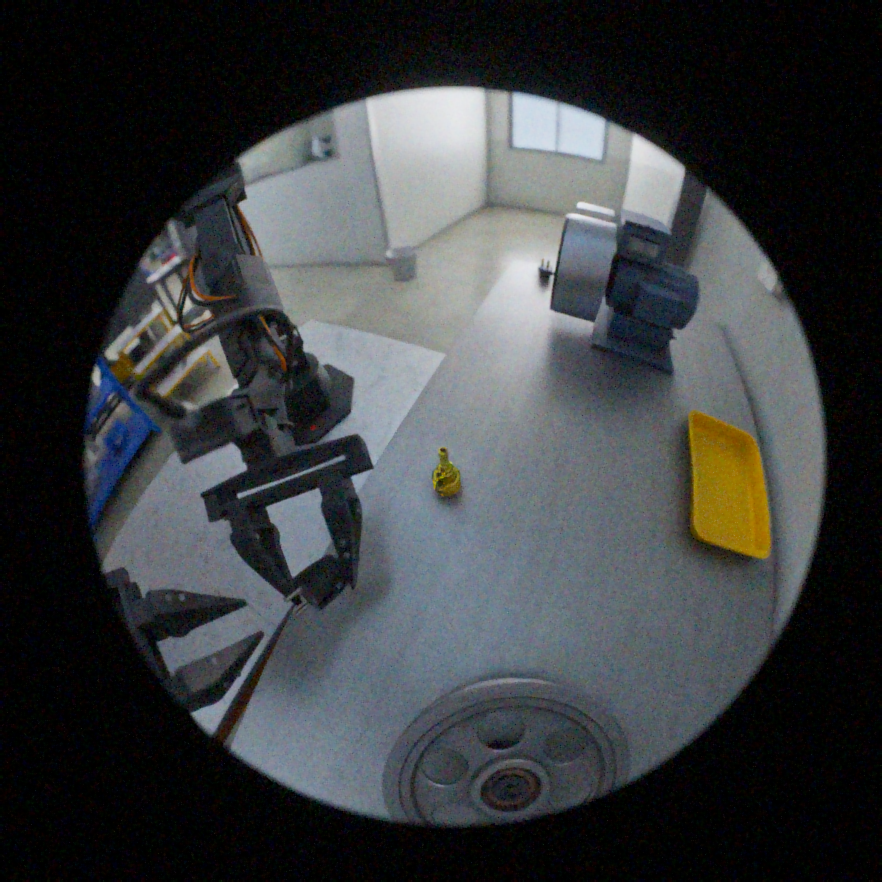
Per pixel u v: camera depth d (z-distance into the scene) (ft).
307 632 0.935
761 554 0.875
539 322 1.856
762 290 1.305
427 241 9.870
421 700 0.815
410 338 6.316
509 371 1.599
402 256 7.217
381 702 0.809
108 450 4.668
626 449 1.308
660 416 1.410
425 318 6.732
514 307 1.961
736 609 0.857
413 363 1.992
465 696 0.639
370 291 7.707
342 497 0.710
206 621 0.563
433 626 0.954
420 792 0.500
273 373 0.838
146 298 5.247
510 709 0.637
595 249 1.269
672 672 0.780
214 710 0.854
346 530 0.718
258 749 0.654
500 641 0.918
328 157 5.744
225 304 0.662
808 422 0.888
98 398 3.639
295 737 0.709
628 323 1.588
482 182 11.953
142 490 4.474
